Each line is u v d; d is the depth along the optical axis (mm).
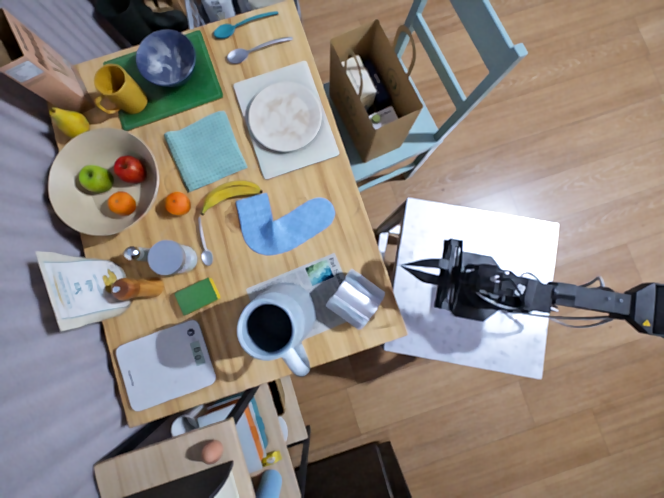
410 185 1600
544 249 959
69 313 637
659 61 1659
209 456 616
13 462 543
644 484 1459
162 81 834
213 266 815
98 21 1397
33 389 616
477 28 812
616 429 1483
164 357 776
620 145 1616
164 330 782
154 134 850
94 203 820
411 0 1698
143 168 802
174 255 721
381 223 1443
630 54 1663
